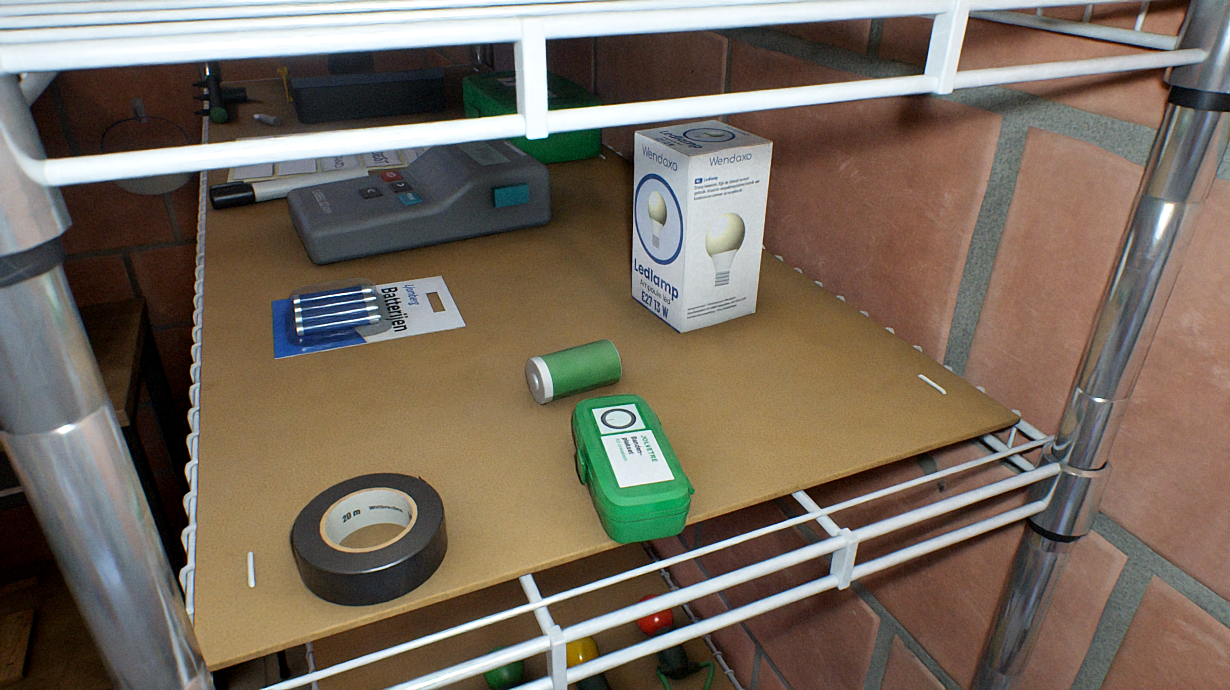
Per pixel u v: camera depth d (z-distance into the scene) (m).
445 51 1.663
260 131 0.949
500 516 0.366
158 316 1.866
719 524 0.877
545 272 0.601
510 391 0.458
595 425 0.387
